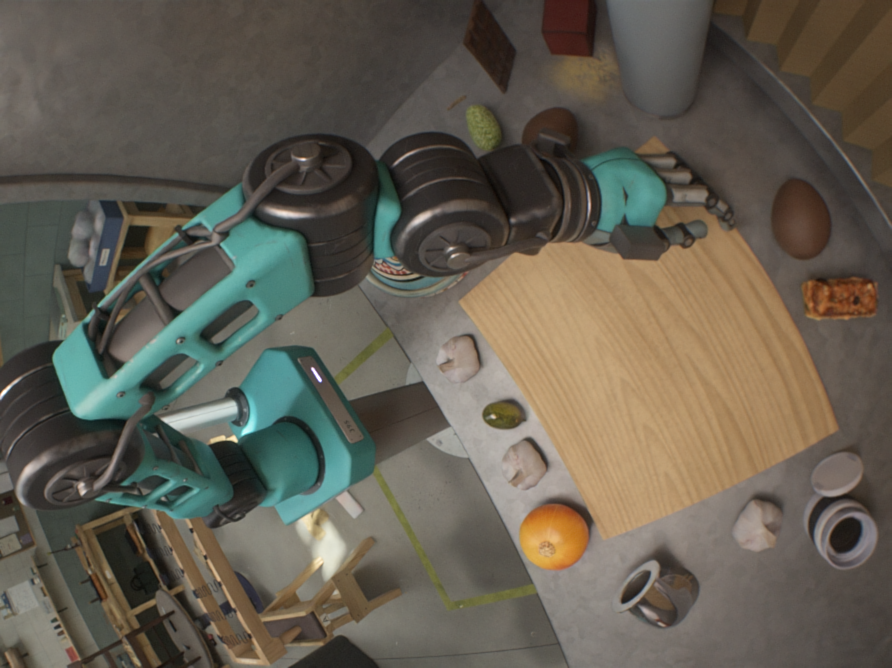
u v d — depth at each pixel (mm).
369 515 1900
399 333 528
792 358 185
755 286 193
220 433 2641
